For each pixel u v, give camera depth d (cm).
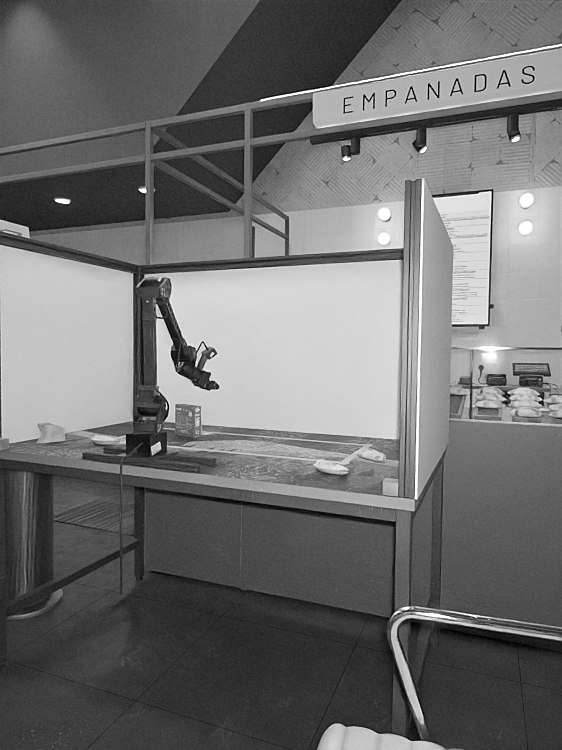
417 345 124.4
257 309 234.3
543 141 371.5
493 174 384.5
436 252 149.0
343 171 426.1
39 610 226.1
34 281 201.7
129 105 349.1
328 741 90.0
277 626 219.1
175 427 218.5
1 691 175.7
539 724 162.9
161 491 266.6
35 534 227.1
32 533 226.6
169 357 253.6
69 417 220.0
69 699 172.1
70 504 387.4
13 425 194.7
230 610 232.1
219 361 242.8
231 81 346.5
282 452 182.2
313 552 237.1
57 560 284.8
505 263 384.2
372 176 417.1
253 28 324.9
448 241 181.2
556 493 199.5
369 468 158.7
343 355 219.5
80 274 223.6
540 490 201.5
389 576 224.5
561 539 199.4
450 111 208.8
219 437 212.1
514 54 200.4
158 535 268.3
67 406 218.8
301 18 346.3
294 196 442.5
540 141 372.3
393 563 223.7
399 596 129.2
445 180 397.1
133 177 376.0
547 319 375.3
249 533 248.8
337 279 219.3
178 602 238.9
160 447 163.8
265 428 234.8
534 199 363.2
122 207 455.9
